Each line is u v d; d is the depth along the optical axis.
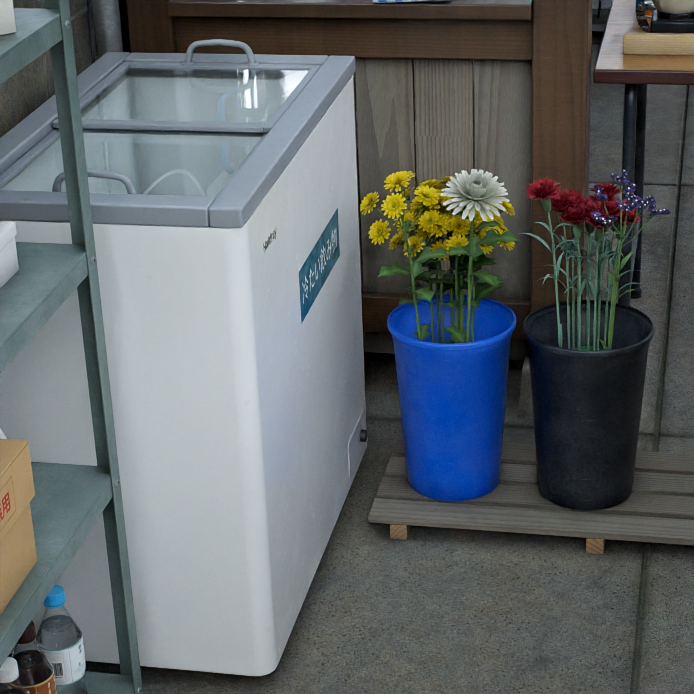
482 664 2.750
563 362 2.957
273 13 3.283
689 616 2.850
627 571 2.984
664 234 4.447
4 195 2.435
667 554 3.029
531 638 2.811
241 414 2.481
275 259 2.549
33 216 2.414
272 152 2.564
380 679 2.724
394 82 3.358
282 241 2.586
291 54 3.348
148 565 2.626
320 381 2.899
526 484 3.198
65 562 2.254
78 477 2.415
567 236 3.368
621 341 3.123
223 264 2.384
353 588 2.970
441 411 3.051
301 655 2.793
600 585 2.947
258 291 2.459
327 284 2.916
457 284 3.026
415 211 2.985
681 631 2.811
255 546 2.576
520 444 3.331
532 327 3.088
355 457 3.227
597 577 2.970
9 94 3.043
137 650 2.566
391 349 3.603
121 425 2.530
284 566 2.705
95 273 2.306
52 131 2.764
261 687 2.718
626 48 3.352
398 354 3.068
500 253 3.462
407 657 2.776
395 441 3.460
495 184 2.842
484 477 3.134
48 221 2.416
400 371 3.081
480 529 3.068
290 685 2.720
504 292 3.496
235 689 2.716
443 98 3.351
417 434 3.104
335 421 3.038
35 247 2.296
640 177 3.950
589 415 2.994
